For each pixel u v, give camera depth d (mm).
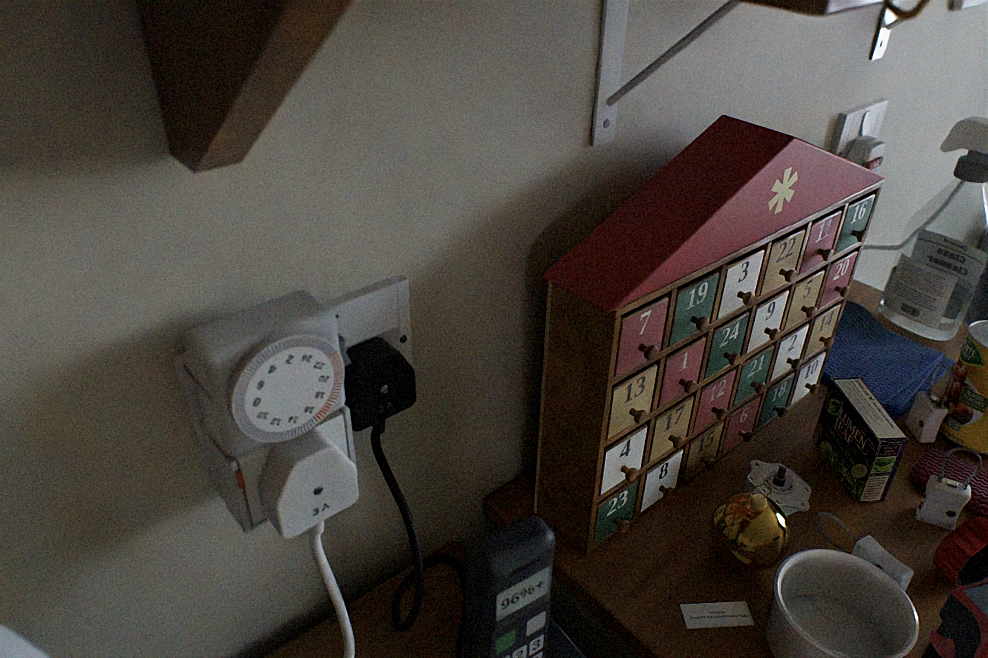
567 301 514
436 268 507
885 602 540
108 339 382
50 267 349
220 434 391
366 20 397
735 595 581
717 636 551
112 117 338
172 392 418
